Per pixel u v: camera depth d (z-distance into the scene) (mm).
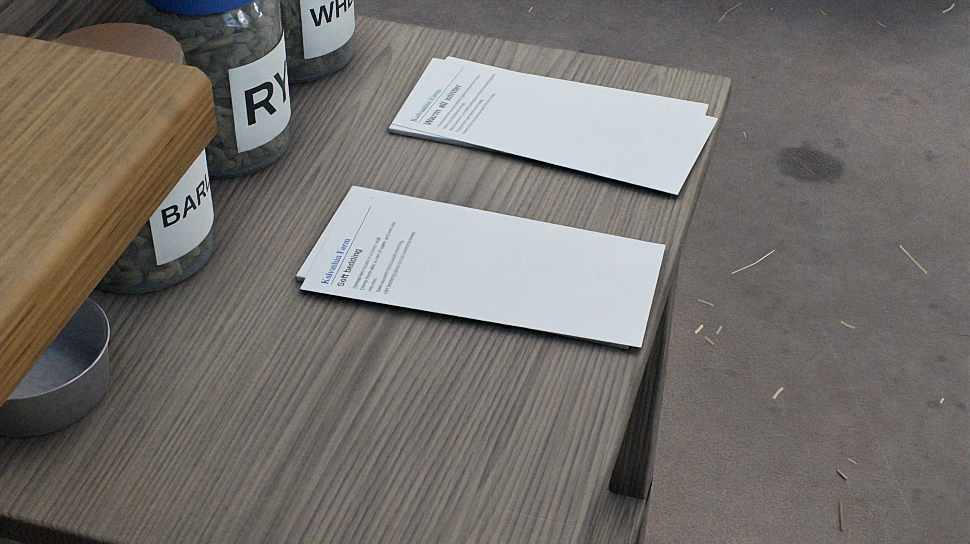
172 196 851
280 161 995
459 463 781
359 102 1053
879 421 1701
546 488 768
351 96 1059
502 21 2409
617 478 1311
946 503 1605
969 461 1654
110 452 785
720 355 1787
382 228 931
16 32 907
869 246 1955
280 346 851
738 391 1738
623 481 1311
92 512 753
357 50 1108
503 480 772
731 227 1985
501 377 833
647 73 1086
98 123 456
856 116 2198
